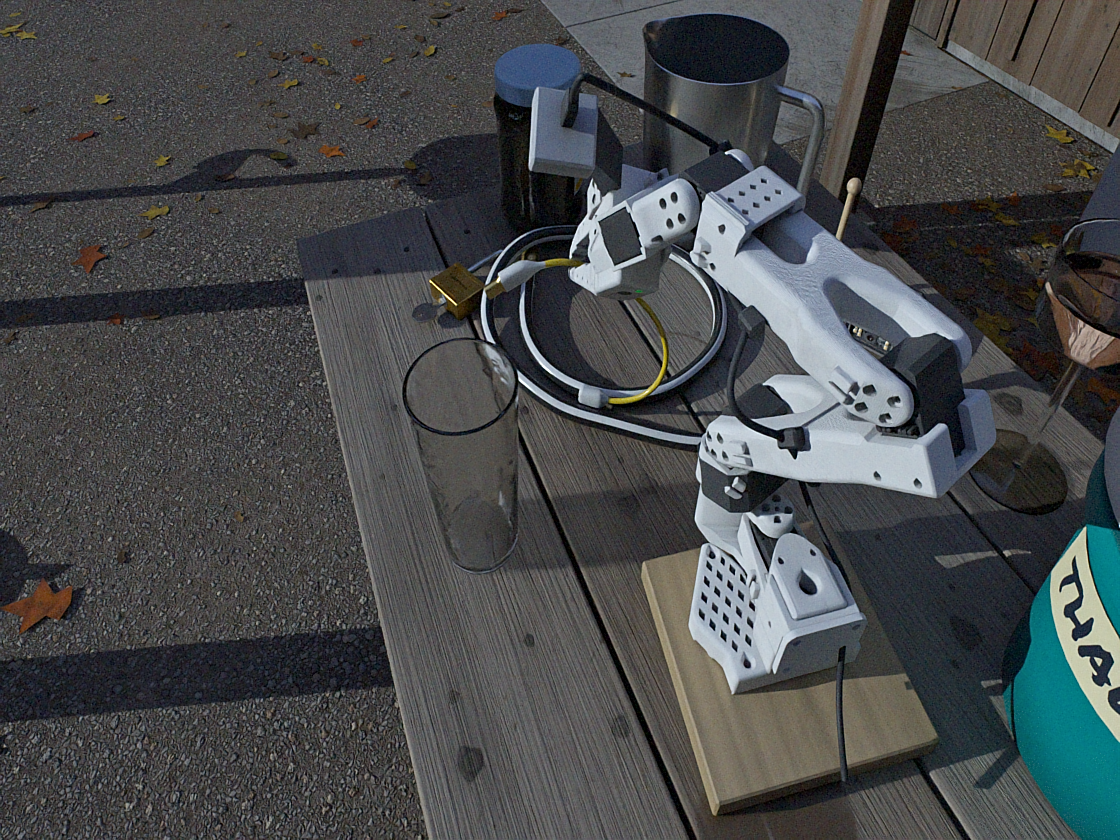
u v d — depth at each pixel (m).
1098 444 0.587
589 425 0.608
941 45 2.816
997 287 1.948
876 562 0.527
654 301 0.713
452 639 0.501
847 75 1.890
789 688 0.453
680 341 0.677
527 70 0.685
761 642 0.443
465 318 0.707
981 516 0.548
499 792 0.439
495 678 0.483
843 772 0.406
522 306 0.694
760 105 0.650
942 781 0.434
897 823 0.421
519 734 0.459
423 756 0.453
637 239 0.399
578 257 0.528
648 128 0.707
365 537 0.555
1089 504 0.371
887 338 0.347
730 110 0.644
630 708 0.467
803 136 2.468
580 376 0.653
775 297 0.340
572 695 0.474
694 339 0.678
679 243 0.748
